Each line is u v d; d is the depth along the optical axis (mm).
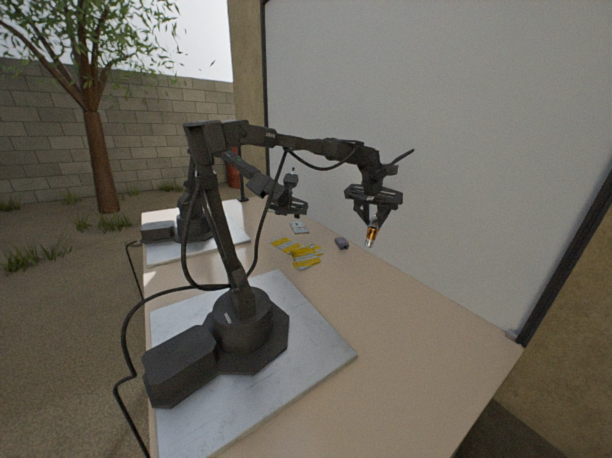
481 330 572
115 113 3784
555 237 462
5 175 3355
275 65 1208
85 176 3852
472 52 514
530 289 512
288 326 538
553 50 414
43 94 3287
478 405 415
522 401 639
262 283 693
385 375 462
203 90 4346
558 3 398
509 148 494
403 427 382
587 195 416
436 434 374
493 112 505
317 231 1075
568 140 422
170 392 389
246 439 362
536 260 494
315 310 598
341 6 784
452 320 599
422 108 630
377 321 590
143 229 886
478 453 779
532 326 510
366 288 709
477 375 466
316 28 904
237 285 425
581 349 520
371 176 520
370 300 661
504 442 701
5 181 3376
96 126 2909
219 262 817
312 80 987
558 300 537
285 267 800
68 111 3483
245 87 1789
